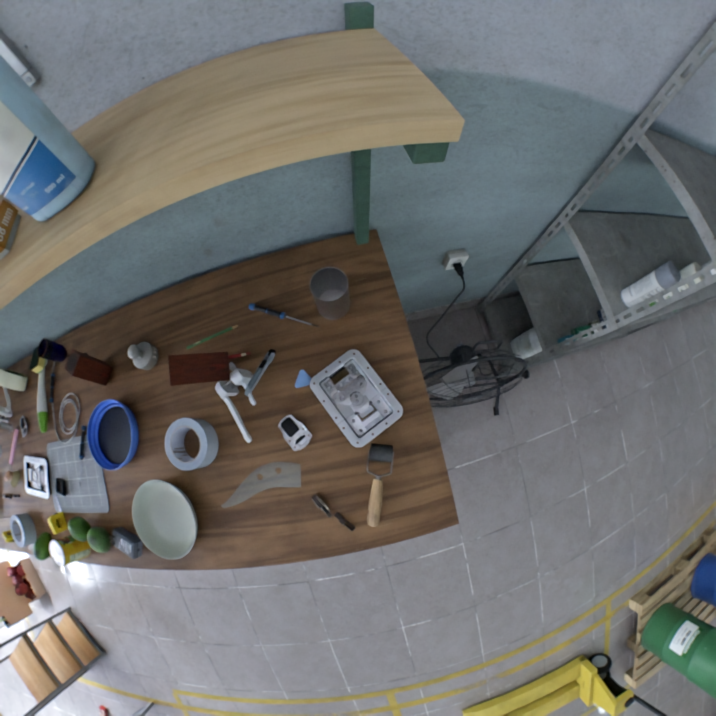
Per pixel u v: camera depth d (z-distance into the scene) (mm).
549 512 1296
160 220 462
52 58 113
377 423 578
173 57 194
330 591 1237
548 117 387
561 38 215
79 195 149
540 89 323
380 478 540
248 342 620
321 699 1052
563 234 888
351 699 1053
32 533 484
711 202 305
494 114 391
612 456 1344
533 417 1412
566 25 192
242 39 206
